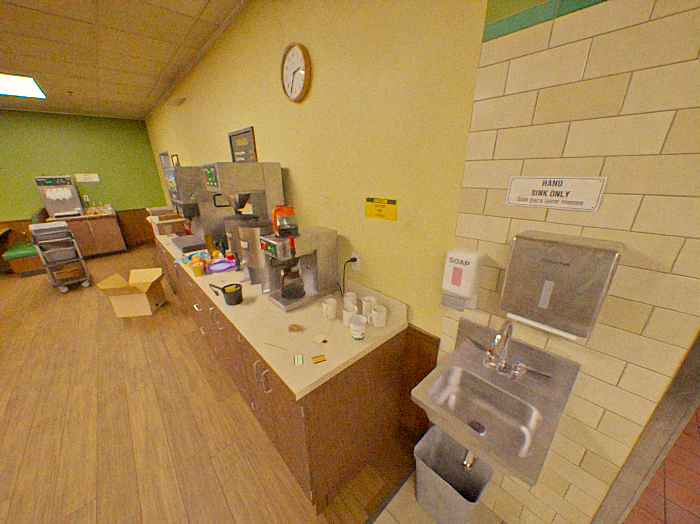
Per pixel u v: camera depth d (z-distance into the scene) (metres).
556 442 1.038
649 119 0.668
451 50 0.966
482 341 1.141
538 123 0.833
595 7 0.688
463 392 1.174
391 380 1.523
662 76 0.637
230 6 1.927
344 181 1.569
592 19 0.697
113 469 1.595
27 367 2.453
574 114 0.767
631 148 0.703
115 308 3.212
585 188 0.786
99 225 5.393
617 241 0.764
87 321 3.192
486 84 0.910
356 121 1.385
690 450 1.629
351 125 1.417
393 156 1.269
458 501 1.145
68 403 2.059
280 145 1.995
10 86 3.418
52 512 1.399
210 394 2.113
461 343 1.223
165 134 4.784
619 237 0.762
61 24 2.112
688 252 0.676
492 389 1.072
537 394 1.018
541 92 0.809
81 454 1.684
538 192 0.874
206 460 1.633
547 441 0.846
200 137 3.353
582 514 1.034
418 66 1.071
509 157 0.914
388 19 1.115
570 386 0.933
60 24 2.112
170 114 4.167
